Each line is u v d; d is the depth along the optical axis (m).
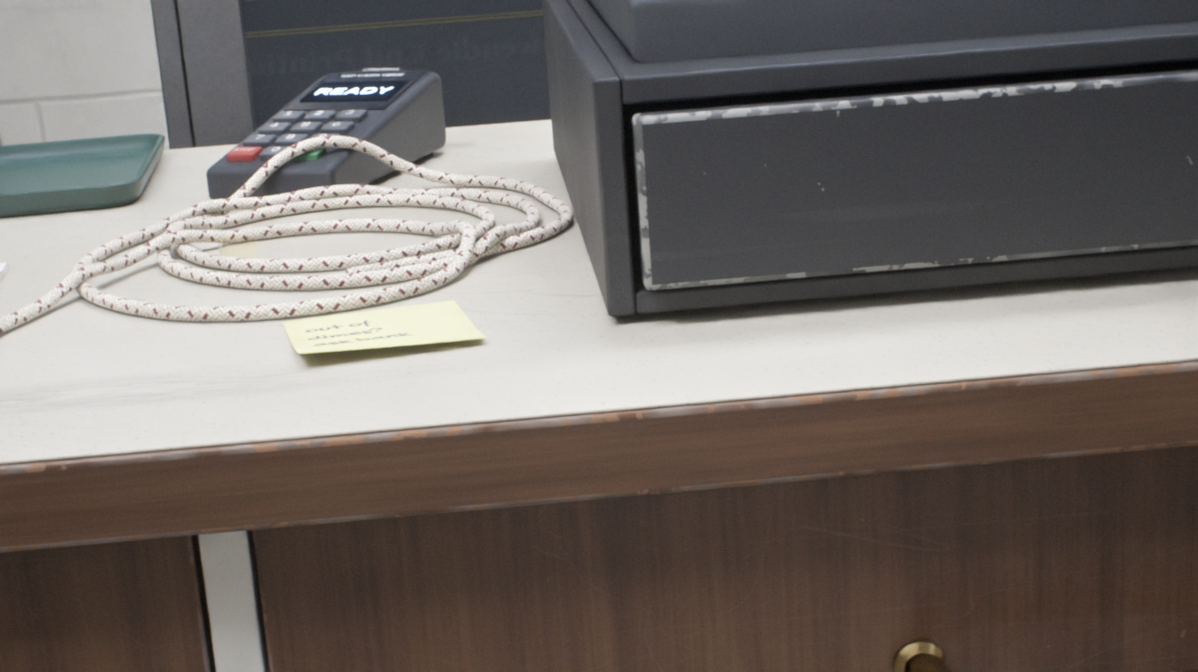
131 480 0.680
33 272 0.971
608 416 0.688
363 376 0.749
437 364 0.758
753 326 0.781
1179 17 0.817
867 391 0.693
